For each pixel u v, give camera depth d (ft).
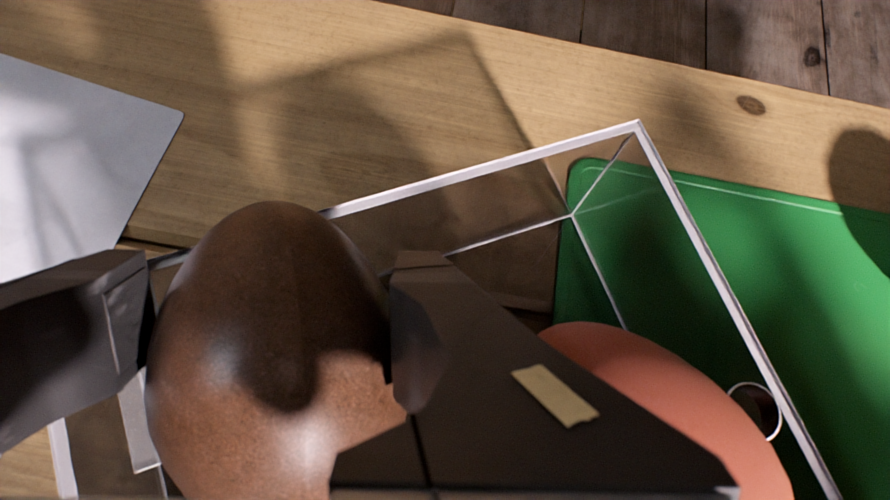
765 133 1.037
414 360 0.370
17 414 0.359
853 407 0.881
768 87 1.072
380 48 1.007
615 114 1.015
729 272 0.933
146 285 0.451
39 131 0.887
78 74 0.928
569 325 0.478
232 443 0.372
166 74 0.945
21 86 0.908
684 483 0.202
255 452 0.373
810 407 0.874
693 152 1.007
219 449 0.374
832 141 1.047
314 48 0.992
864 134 1.061
